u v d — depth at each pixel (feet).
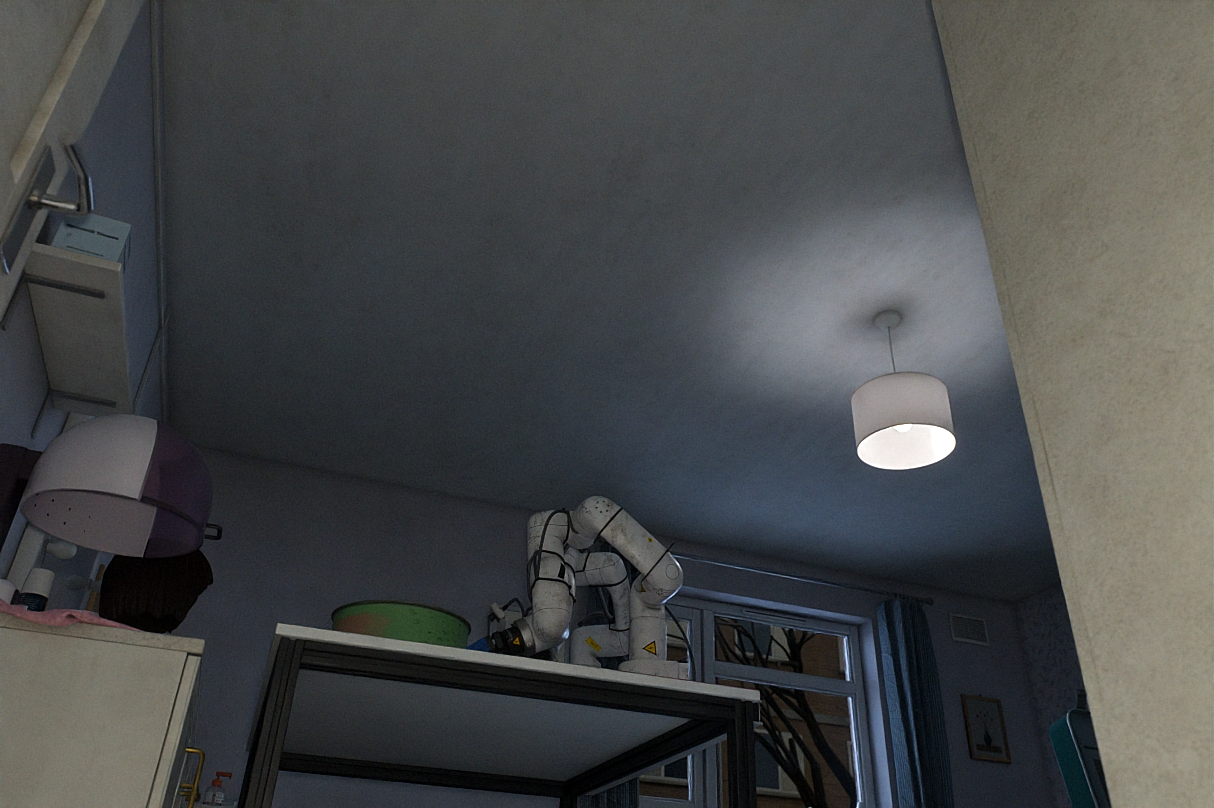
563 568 6.488
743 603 16.977
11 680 4.514
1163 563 2.853
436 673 5.067
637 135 8.799
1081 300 3.397
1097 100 3.541
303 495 14.648
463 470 14.775
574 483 15.025
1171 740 2.704
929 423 9.754
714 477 14.675
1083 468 3.221
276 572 13.945
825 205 9.497
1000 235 3.896
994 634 18.334
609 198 9.521
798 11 7.621
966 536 16.228
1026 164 3.840
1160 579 2.850
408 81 8.359
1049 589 18.119
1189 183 3.067
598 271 10.508
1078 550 3.164
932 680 16.499
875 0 7.512
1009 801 16.662
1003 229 3.886
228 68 8.307
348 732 6.800
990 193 4.017
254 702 13.007
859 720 16.832
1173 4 3.295
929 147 8.797
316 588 14.046
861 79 8.168
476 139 8.912
